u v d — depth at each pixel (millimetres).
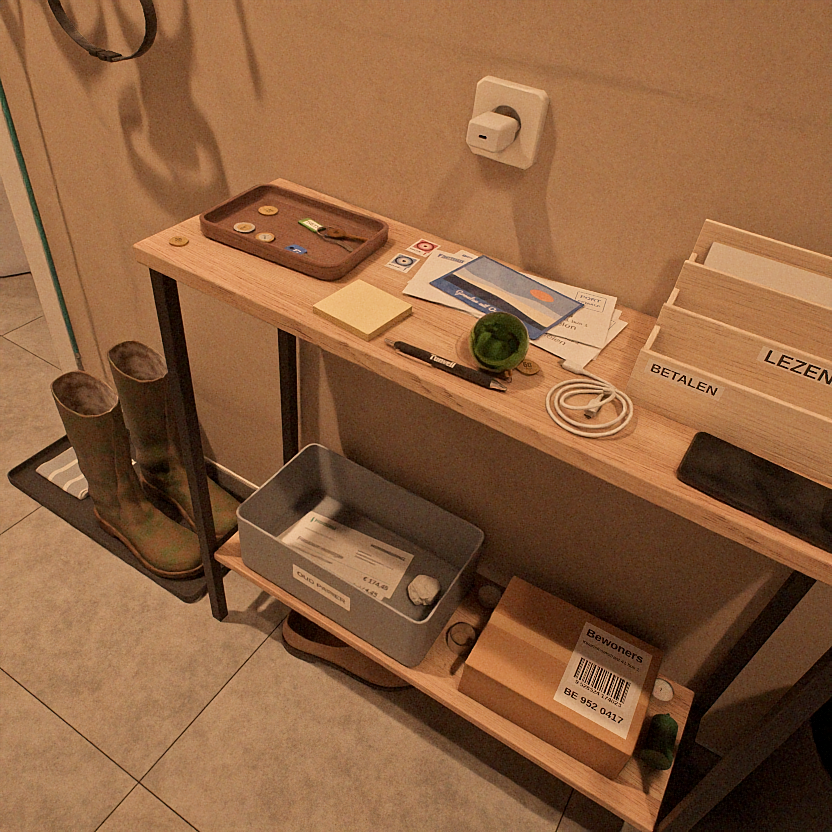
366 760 1159
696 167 685
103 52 936
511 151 764
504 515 1118
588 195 758
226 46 907
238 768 1129
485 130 711
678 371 619
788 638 946
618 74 677
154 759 1127
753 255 666
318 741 1174
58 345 1596
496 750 1192
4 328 1934
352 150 890
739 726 1095
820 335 633
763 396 592
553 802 1138
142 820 1060
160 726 1167
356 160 896
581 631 1033
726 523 568
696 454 604
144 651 1264
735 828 919
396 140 848
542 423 628
